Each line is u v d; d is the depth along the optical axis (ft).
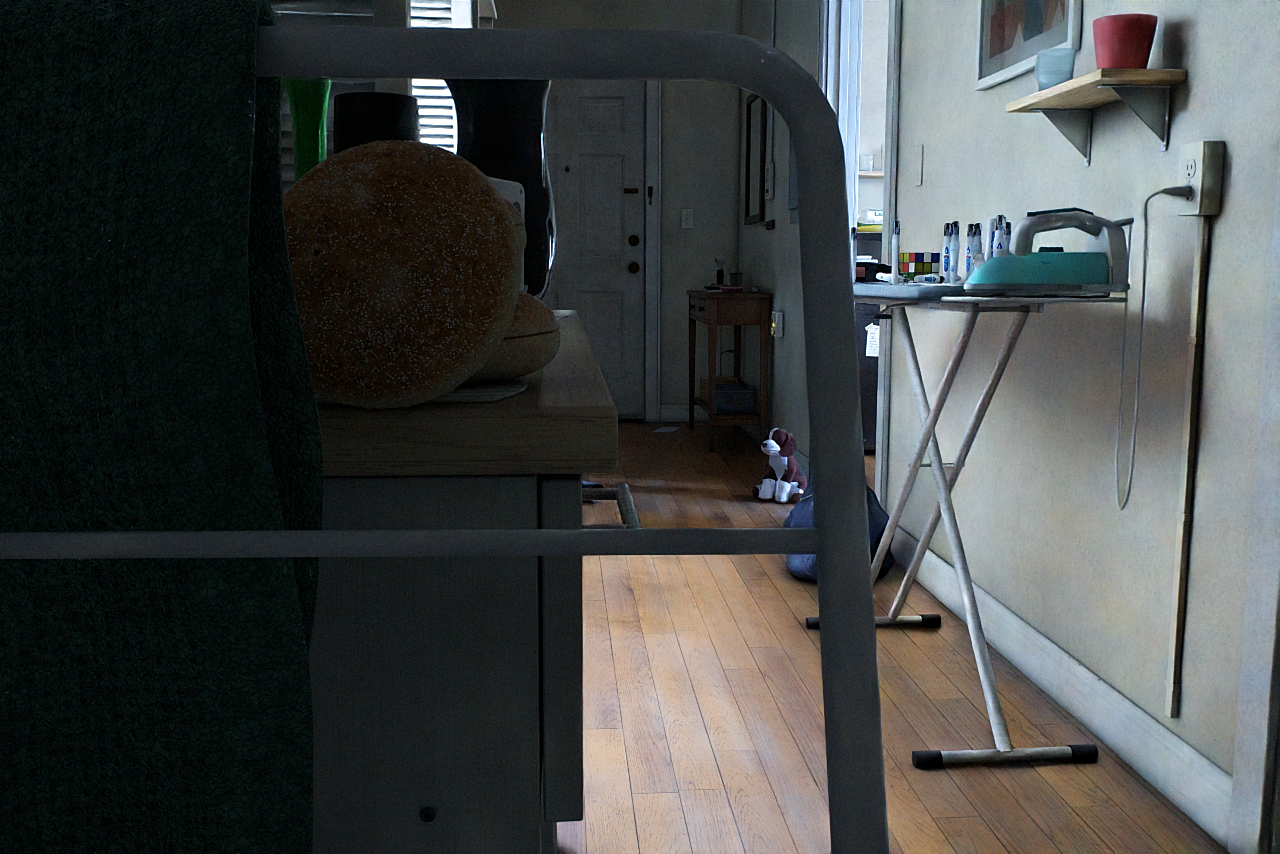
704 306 19.608
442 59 1.054
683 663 8.840
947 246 8.207
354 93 2.770
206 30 1.016
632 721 7.697
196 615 1.070
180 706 1.085
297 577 1.160
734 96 22.277
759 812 6.407
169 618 1.073
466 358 1.549
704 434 21.296
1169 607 6.663
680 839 6.099
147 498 1.063
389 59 1.052
